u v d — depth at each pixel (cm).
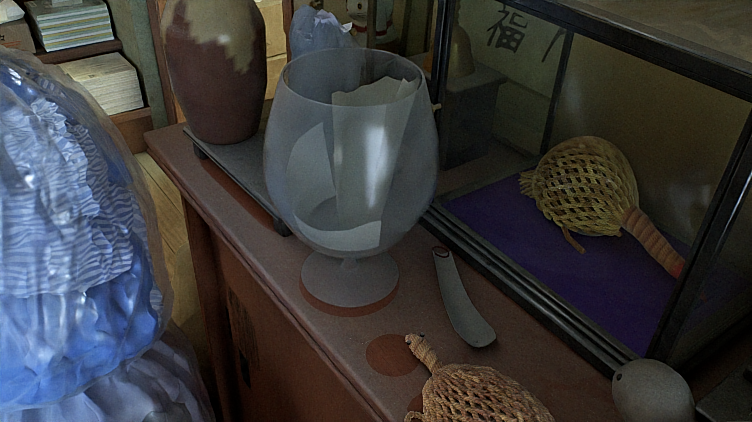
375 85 63.2
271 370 96.2
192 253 108.8
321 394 81.2
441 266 71.7
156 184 241.9
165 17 74.8
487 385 53.1
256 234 75.9
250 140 85.1
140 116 250.0
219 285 114.1
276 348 90.4
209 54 74.0
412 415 55.4
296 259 72.5
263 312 89.7
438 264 71.6
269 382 99.4
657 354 54.7
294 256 72.9
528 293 66.4
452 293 68.8
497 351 62.4
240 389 117.0
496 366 60.8
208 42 73.2
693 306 50.9
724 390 55.8
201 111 79.1
